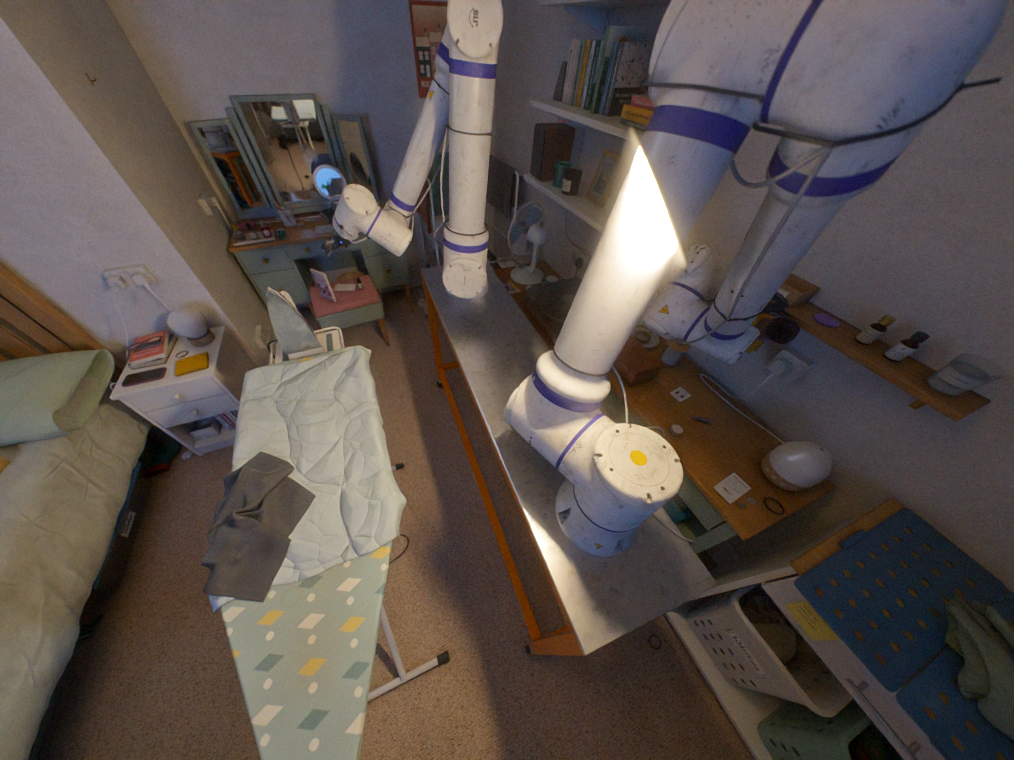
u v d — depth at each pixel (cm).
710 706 117.5
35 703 94.9
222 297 172.1
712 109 34.7
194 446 175.9
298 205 224.8
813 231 42.7
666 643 129.4
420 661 124.0
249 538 70.2
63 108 104.9
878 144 30.9
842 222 81.7
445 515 161.4
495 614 134.5
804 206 38.8
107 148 117.6
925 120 29.0
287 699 55.6
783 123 34.2
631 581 67.8
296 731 53.1
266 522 73.2
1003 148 59.4
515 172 204.9
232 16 159.3
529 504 78.3
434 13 184.4
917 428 79.1
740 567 111.7
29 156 109.1
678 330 80.9
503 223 270.4
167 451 176.0
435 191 242.8
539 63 173.3
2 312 130.5
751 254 50.1
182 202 159.2
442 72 83.8
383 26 180.7
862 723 81.9
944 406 67.0
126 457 146.8
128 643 125.6
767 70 31.1
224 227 200.7
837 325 83.8
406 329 260.1
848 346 78.9
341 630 62.1
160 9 150.4
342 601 65.2
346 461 86.1
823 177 34.9
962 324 68.8
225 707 114.5
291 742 52.3
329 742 52.4
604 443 58.1
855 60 27.2
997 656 56.0
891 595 69.4
